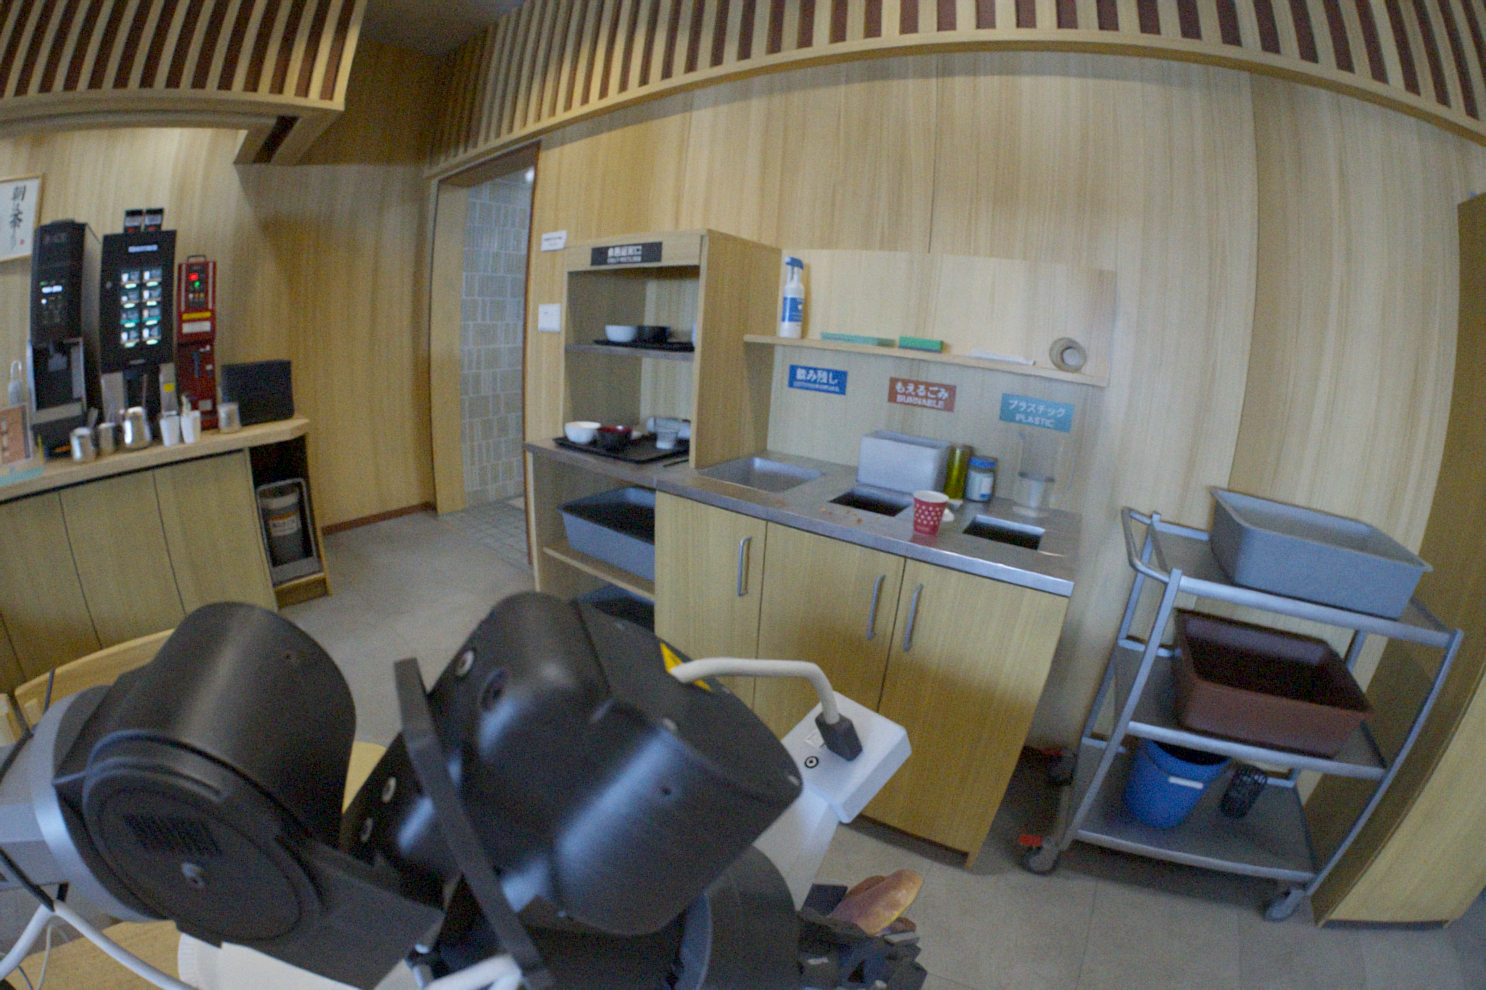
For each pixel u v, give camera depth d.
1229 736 0.904
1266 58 0.823
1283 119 0.892
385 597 2.219
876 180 1.545
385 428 3.004
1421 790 0.556
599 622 0.114
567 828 0.087
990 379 1.471
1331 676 0.921
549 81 2.099
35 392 0.869
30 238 0.845
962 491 1.444
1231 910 0.861
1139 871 1.081
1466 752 0.483
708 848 0.092
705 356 1.512
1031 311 1.378
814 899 0.231
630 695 0.091
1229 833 0.972
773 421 1.854
